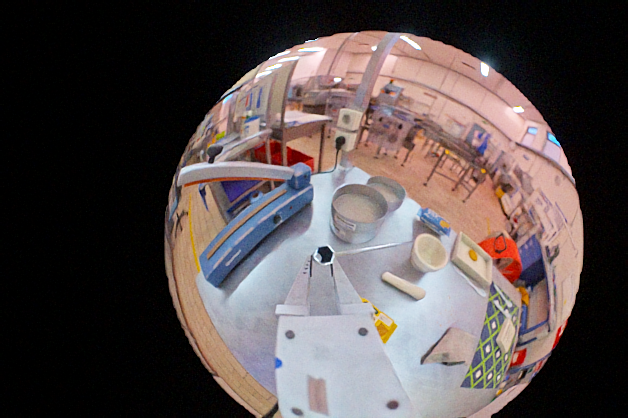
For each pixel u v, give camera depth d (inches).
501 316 16.31
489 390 8.03
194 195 39.75
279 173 11.76
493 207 128.60
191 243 29.58
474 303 16.55
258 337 8.62
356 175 24.18
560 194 37.29
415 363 11.09
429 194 92.22
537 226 73.90
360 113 15.53
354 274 14.89
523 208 92.35
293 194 14.78
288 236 14.99
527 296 52.39
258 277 11.63
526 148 101.57
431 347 12.33
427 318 14.12
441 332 13.48
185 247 25.96
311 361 2.27
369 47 90.79
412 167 109.08
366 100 14.86
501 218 122.17
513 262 46.09
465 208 99.24
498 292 18.86
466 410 6.19
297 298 4.47
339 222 14.73
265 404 12.69
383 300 14.17
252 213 11.85
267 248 13.49
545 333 18.52
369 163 93.88
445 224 19.85
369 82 11.90
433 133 73.59
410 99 210.62
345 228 14.93
